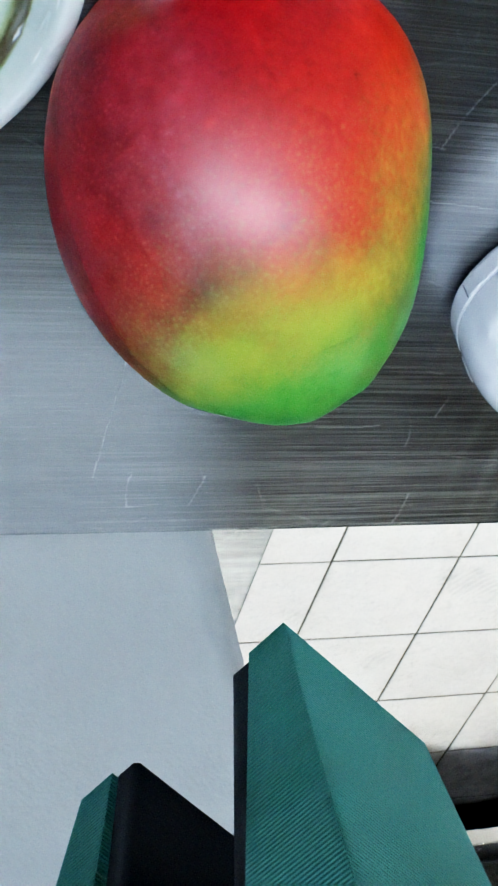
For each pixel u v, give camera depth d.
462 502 0.448
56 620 0.558
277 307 0.249
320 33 0.251
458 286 0.373
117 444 0.393
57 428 0.383
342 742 0.078
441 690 2.436
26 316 0.350
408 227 0.261
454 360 0.395
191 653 0.562
